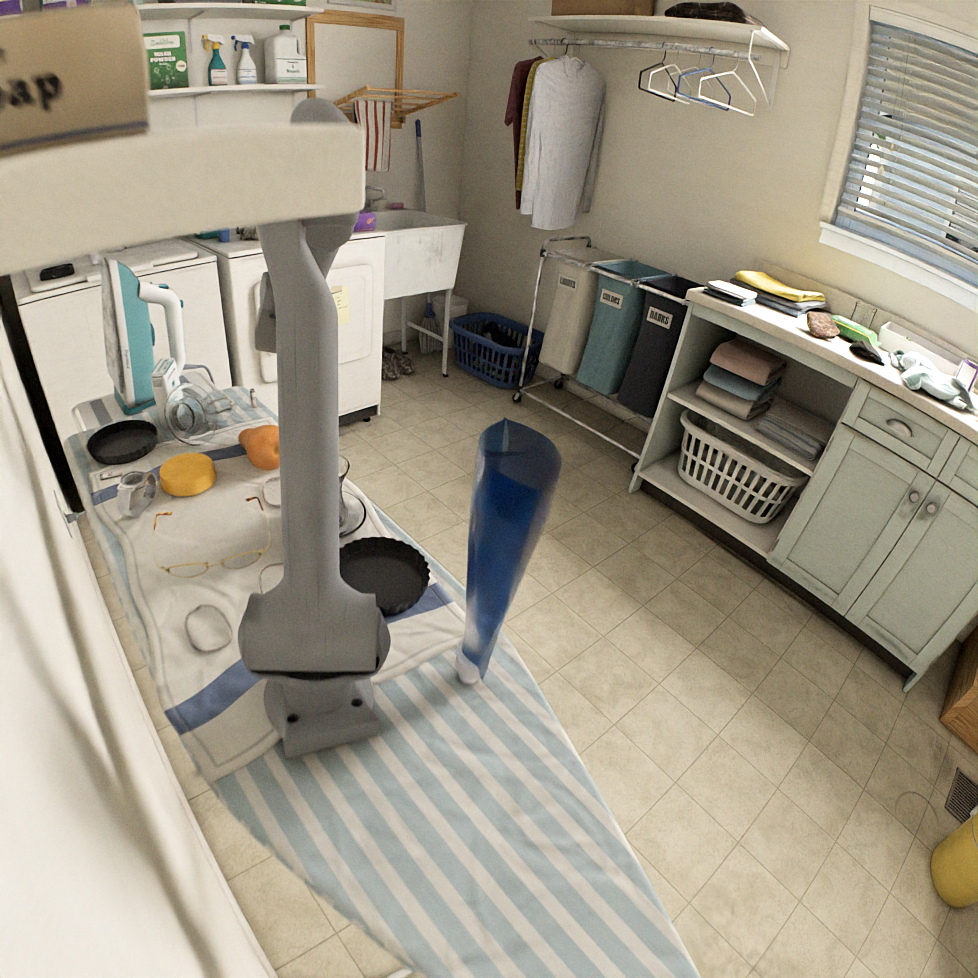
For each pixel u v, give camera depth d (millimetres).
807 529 1613
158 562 671
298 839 422
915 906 887
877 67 1166
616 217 2342
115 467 832
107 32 98
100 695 655
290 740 461
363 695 503
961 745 1214
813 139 1463
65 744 334
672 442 2239
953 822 1030
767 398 1837
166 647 570
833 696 1437
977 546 1105
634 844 1167
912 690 1411
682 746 1362
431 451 2490
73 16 92
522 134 2051
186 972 315
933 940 797
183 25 1844
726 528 1910
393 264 2458
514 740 491
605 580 1863
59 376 1729
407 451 2488
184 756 1363
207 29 1903
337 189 108
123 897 277
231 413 965
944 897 865
